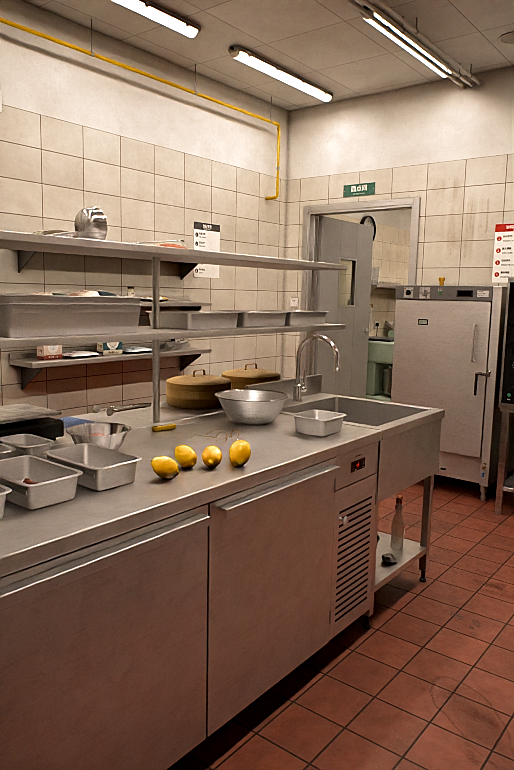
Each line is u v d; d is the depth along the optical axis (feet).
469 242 15.248
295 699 6.887
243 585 5.940
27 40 11.680
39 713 4.251
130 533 4.744
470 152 15.027
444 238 15.629
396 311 14.437
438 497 14.045
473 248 15.201
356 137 16.883
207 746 6.135
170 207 14.932
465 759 6.025
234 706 6.023
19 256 11.930
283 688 7.077
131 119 13.763
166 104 14.507
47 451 5.650
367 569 8.026
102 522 4.515
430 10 11.584
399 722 6.542
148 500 5.018
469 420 13.599
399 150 16.152
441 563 10.530
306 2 11.385
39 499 4.743
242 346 17.582
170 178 14.838
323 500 6.952
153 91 14.167
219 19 12.172
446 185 15.470
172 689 5.295
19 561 3.985
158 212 14.652
